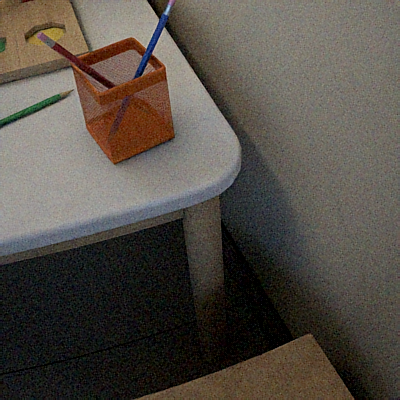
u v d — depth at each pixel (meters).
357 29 0.402
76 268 0.999
